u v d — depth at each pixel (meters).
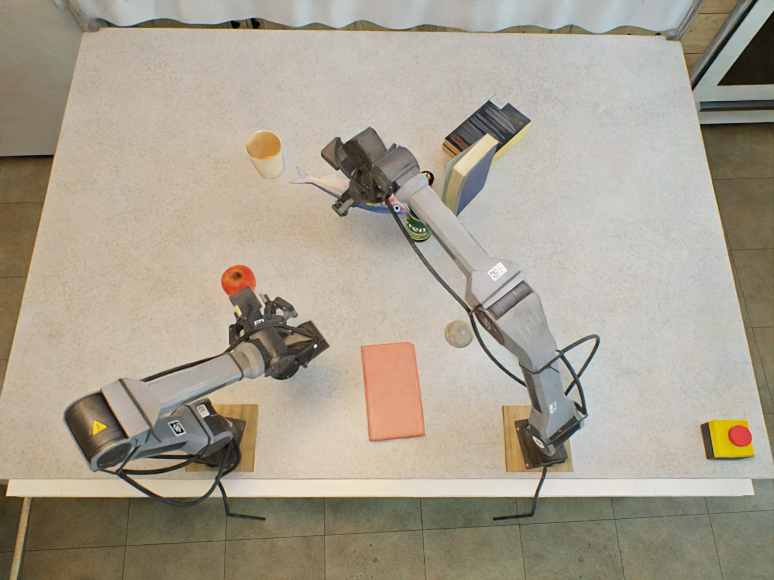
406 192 0.932
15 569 1.663
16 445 1.185
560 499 1.957
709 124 2.491
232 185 1.401
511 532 1.919
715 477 1.192
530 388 0.992
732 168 2.418
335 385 1.241
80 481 1.167
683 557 1.903
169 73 1.510
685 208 1.405
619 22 1.581
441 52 1.552
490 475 1.184
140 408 0.801
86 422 0.772
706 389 1.254
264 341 0.955
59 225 1.356
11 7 1.681
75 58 1.870
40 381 1.231
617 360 1.272
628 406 1.238
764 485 1.986
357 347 1.270
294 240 1.355
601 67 1.546
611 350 1.280
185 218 1.368
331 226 1.369
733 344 1.290
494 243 1.363
